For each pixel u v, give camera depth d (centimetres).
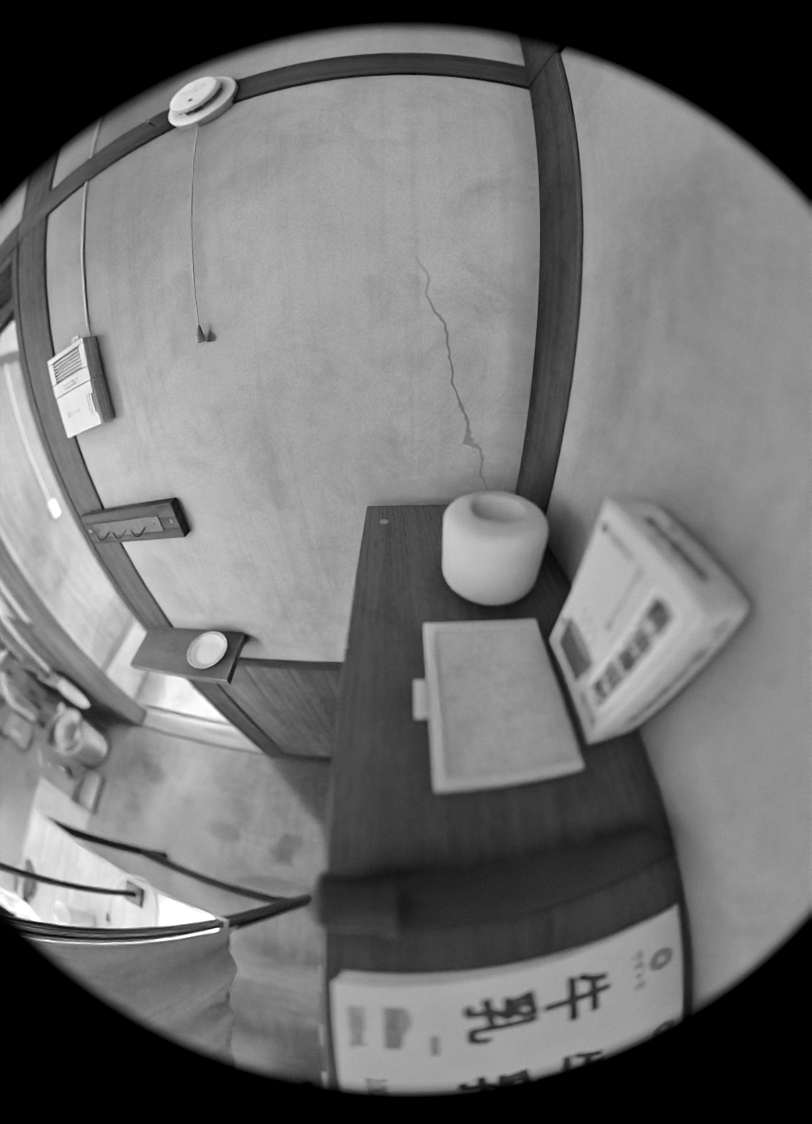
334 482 45.8
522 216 21.8
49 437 33.1
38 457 80.9
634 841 11.0
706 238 6.1
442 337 33.2
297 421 39.6
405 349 34.2
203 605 62.6
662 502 17.4
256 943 55.8
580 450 28.0
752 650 9.6
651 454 17.9
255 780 122.9
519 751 17.8
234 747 135.2
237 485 45.1
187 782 114.7
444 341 33.5
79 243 13.3
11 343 42.3
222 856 88.1
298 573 56.9
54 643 84.6
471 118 11.6
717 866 6.3
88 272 17.8
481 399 38.4
